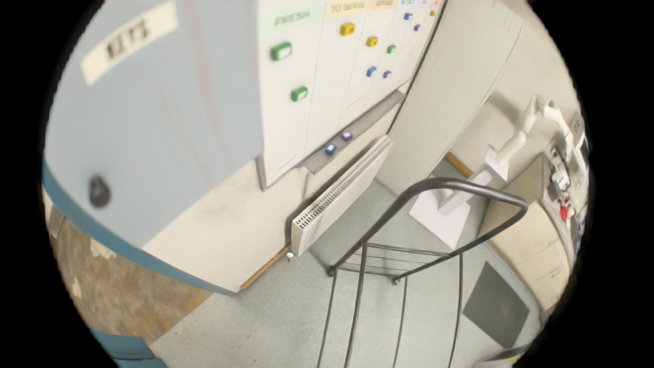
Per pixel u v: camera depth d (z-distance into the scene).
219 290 1.077
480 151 1.896
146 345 1.015
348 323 1.384
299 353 1.239
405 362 1.223
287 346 1.259
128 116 0.178
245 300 1.393
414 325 1.389
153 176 0.257
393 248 0.967
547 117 0.745
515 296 1.475
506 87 1.343
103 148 0.168
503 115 1.508
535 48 0.871
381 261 1.644
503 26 0.612
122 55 0.130
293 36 0.368
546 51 0.764
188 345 1.132
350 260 1.629
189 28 0.171
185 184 0.321
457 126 1.173
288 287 1.482
